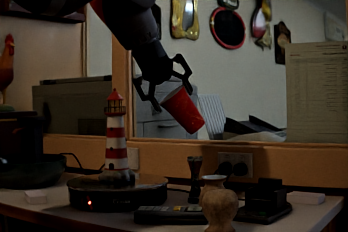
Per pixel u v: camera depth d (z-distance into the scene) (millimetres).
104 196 1148
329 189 1276
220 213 923
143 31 1102
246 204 1101
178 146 1532
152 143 1589
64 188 1470
